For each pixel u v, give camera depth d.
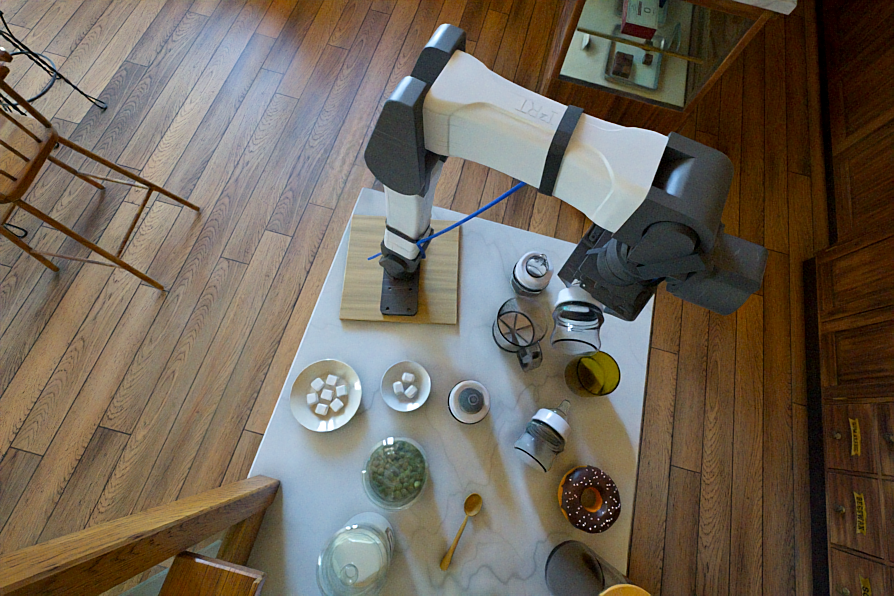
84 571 0.272
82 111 1.843
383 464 0.580
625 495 0.649
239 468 1.437
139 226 1.691
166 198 1.741
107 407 1.465
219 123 1.881
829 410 1.544
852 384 1.492
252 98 1.939
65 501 1.364
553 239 0.786
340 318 0.694
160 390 1.497
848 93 1.994
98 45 1.966
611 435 0.677
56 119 1.819
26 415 1.436
